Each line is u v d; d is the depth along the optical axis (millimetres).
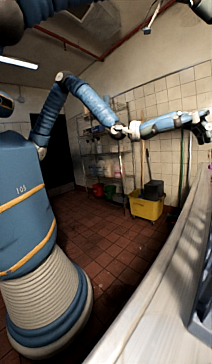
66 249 1236
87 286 690
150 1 877
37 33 1107
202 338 57
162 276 117
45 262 495
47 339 405
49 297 460
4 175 379
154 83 1286
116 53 1486
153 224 1455
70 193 3085
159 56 1136
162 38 1044
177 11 859
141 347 63
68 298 530
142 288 107
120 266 963
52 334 422
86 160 2705
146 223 1528
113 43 1429
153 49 1149
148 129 407
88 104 491
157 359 55
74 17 873
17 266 357
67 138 3026
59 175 2993
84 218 1866
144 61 1270
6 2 151
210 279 62
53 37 1206
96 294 742
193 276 106
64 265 604
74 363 399
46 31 1023
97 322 568
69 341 439
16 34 198
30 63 1540
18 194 433
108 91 1803
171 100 1219
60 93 545
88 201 2401
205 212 212
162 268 125
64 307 493
